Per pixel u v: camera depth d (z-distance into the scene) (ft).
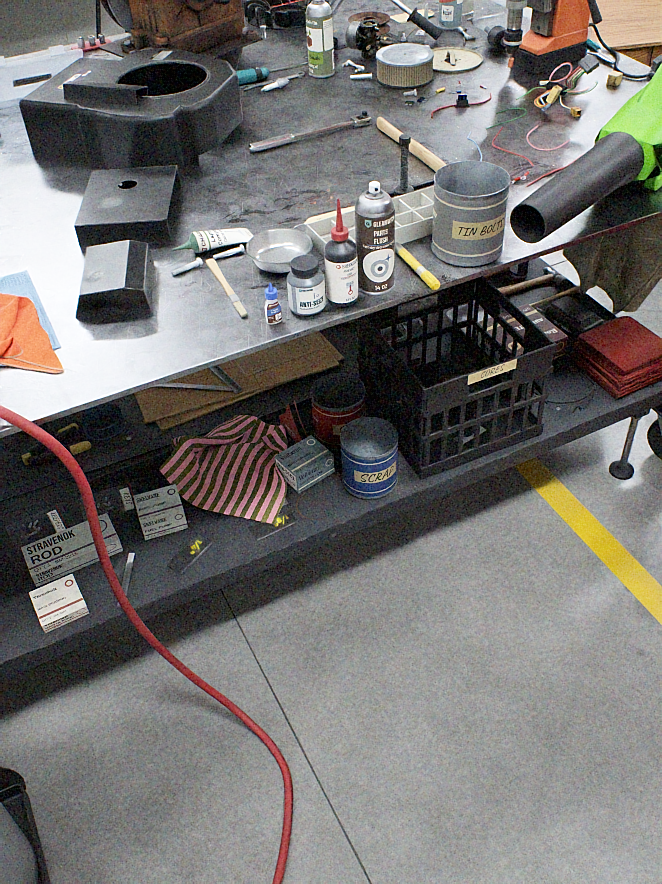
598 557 7.067
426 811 5.629
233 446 6.652
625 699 6.143
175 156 5.802
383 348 6.293
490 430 6.462
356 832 5.550
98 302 4.809
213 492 6.430
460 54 7.250
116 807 5.730
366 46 7.236
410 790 5.735
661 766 5.777
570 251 8.257
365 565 7.108
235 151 6.101
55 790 5.830
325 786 5.779
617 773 5.756
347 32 7.187
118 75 6.142
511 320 7.435
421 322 7.784
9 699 6.345
